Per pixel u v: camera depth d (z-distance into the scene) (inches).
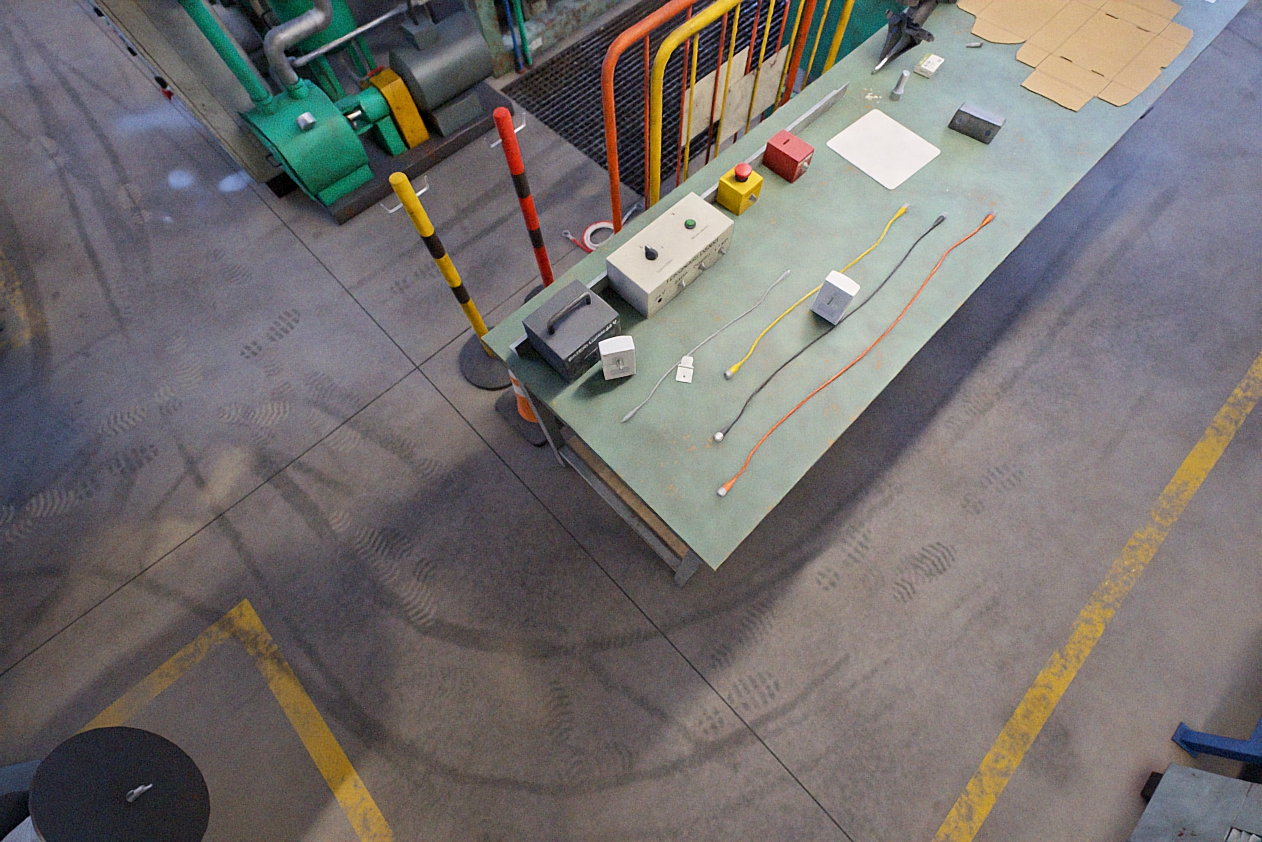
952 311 44.10
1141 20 57.95
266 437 77.46
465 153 100.05
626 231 48.21
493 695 63.41
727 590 67.71
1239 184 92.70
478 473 74.64
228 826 59.01
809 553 69.35
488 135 101.87
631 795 59.17
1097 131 51.87
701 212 44.07
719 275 46.03
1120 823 57.67
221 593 68.80
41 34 115.56
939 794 58.77
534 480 74.07
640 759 60.51
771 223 48.26
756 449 39.58
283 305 86.82
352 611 67.56
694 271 44.48
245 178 98.32
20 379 82.04
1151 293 84.36
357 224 93.51
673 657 64.70
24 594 69.37
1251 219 89.64
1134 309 83.27
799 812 58.29
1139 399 77.18
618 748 60.98
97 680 65.14
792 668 63.95
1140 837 53.50
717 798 58.91
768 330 43.71
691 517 37.63
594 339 39.53
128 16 69.03
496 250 90.57
